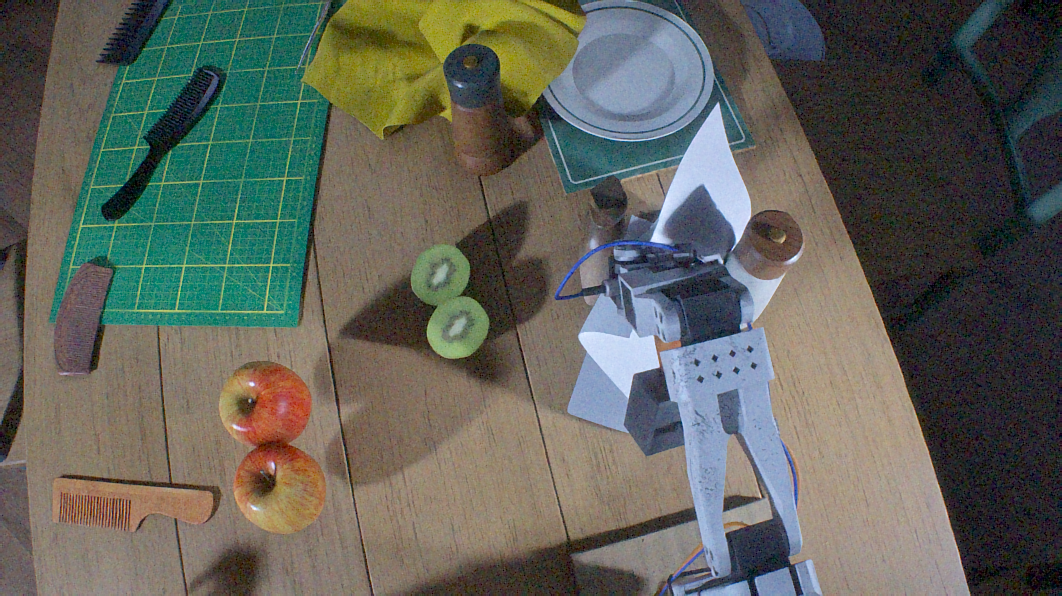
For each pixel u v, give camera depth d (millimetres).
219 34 828
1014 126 990
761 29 1342
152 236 730
